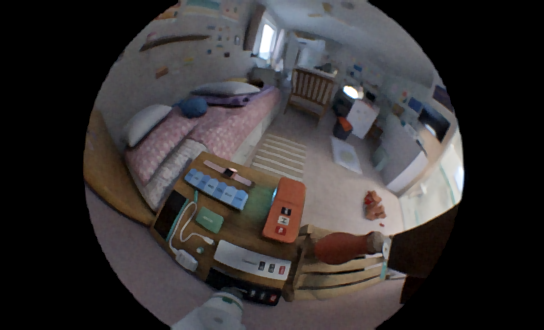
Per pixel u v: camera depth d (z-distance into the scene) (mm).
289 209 227
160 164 325
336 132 1576
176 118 420
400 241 61
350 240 155
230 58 1120
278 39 1813
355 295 114
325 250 188
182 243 174
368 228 735
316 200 890
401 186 965
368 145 1847
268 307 107
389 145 1173
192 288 80
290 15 823
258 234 238
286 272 171
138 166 228
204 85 705
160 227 167
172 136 370
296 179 990
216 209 257
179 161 372
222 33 610
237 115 664
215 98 720
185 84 749
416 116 868
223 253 177
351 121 1777
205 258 171
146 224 153
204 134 492
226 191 272
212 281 125
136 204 148
